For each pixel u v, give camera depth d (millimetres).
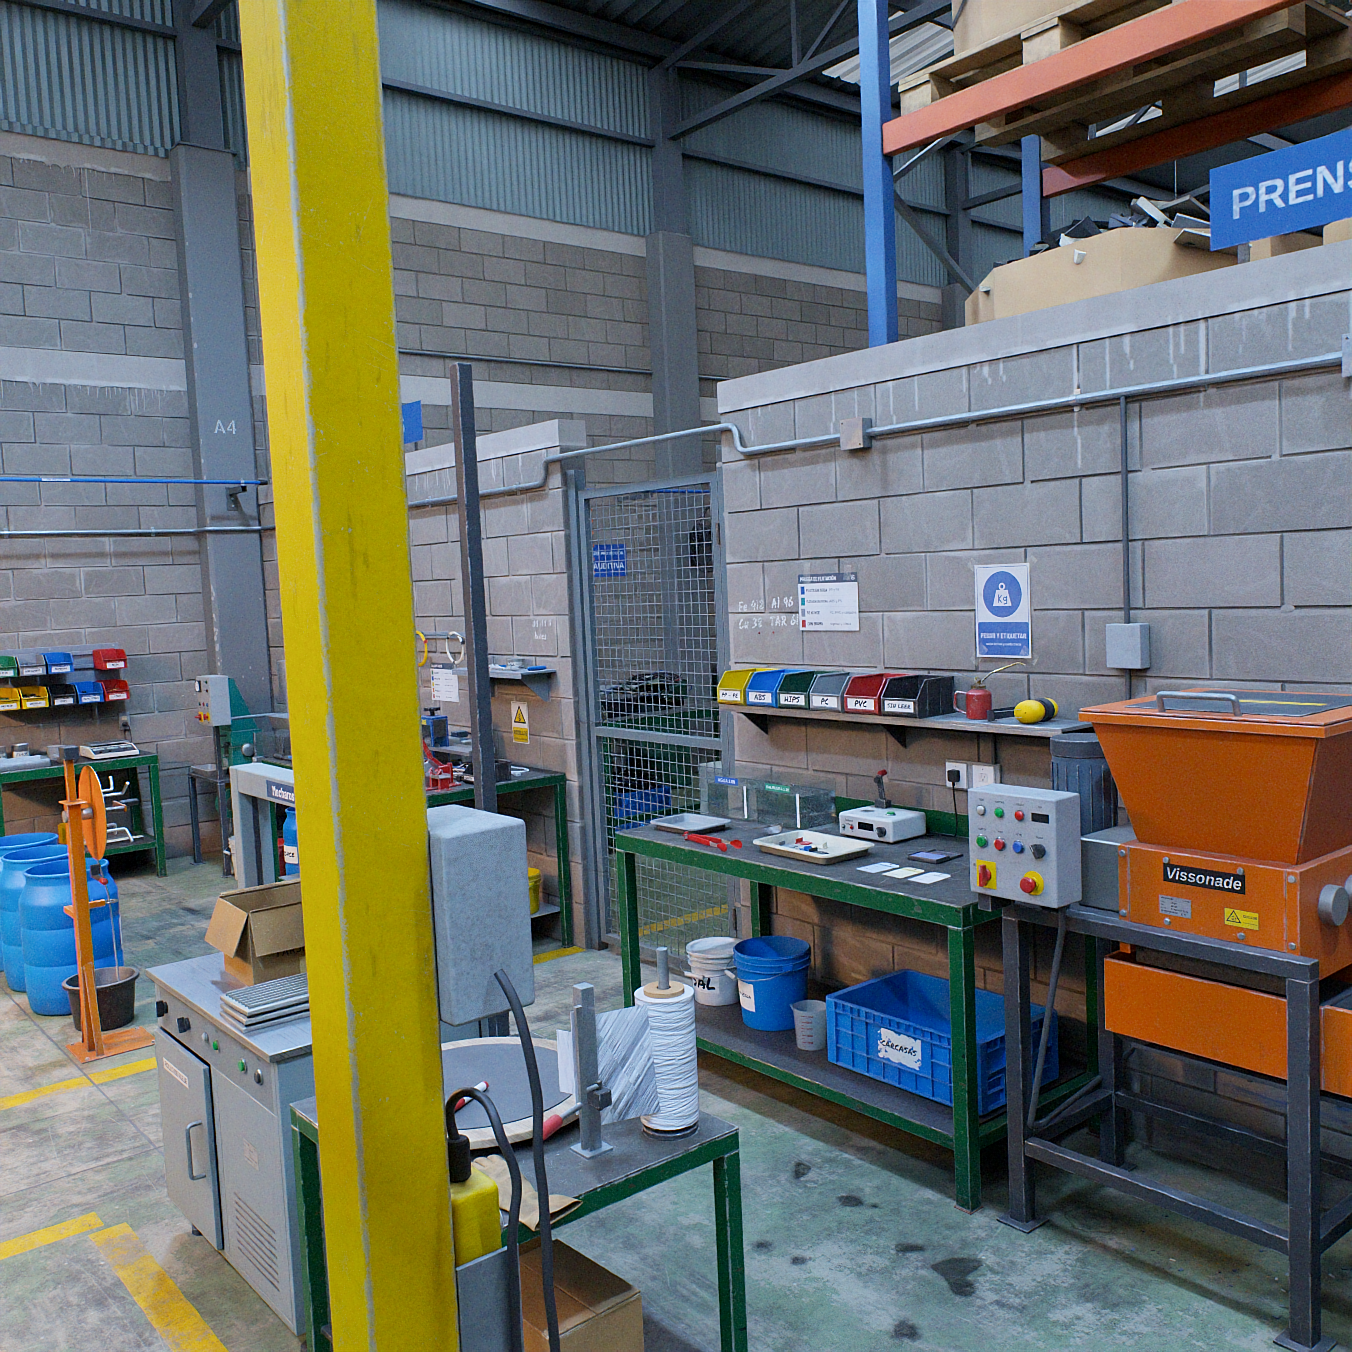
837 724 4639
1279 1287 3024
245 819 3532
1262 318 3316
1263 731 2700
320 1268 2671
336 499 952
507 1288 1072
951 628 4197
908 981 4212
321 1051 1019
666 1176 2332
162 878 8048
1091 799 3312
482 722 3002
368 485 968
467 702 6749
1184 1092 3682
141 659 8474
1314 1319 2775
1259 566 3379
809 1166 3749
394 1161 1000
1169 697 2877
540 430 5977
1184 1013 2997
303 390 937
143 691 8488
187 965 3491
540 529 6057
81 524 8209
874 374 4354
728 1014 4497
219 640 8596
